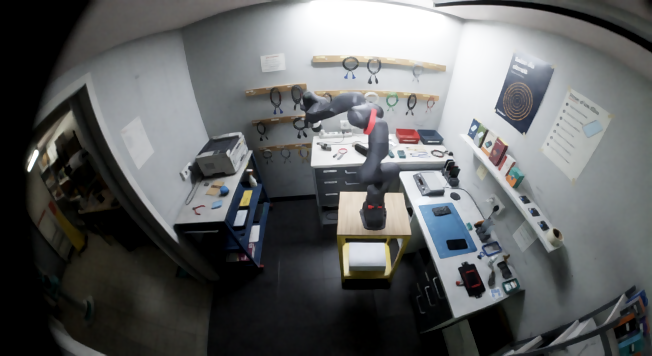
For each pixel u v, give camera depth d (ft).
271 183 7.376
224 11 2.777
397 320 5.267
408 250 6.738
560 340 1.703
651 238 0.826
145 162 2.622
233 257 5.495
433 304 4.066
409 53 4.809
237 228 5.268
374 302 5.627
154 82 2.417
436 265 3.812
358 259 5.738
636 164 1.088
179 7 1.255
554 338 2.264
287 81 4.844
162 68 2.531
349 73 5.043
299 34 3.954
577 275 2.165
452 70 5.290
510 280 3.521
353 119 3.028
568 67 1.864
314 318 5.115
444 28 4.265
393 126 6.575
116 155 1.720
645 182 0.955
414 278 6.256
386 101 5.683
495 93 3.881
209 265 5.029
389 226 4.219
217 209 4.048
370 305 5.553
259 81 4.621
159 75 2.510
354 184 6.018
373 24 4.084
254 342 4.308
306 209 7.944
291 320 4.976
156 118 2.799
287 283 5.764
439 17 4.009
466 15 3.505
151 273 4.762
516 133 3.529
